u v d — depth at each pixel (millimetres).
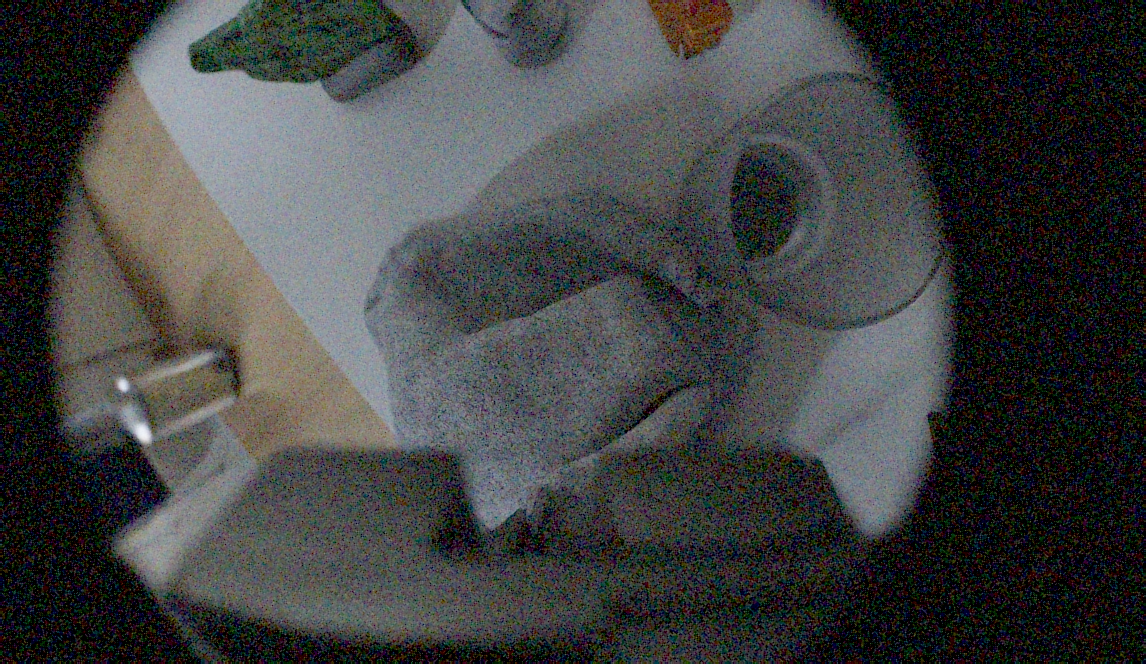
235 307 1314
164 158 1273
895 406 189
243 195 282
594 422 142
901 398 187
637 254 175
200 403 1242
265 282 1247
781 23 167
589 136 207
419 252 216
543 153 215
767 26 169
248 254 1243
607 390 144
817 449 207
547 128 212
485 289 209
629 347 148
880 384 190
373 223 255
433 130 230
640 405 147
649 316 156
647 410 162
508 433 142
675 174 199
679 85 188
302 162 260
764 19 169
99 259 1416
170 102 285
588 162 210
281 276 287
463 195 234
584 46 196
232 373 1362
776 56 172
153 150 1284
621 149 204
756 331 193
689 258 179
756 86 178
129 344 1351
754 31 172
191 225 1297
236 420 1452
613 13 188
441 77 221
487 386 143
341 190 256
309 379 1284
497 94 215
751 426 216
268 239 283
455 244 210
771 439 214
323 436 1326
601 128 204
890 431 192
